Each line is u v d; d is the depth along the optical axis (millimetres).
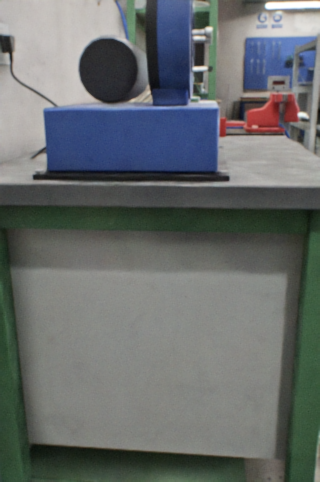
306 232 834
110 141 838
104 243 923
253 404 991
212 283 924
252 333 945
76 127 838
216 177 817
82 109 828
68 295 963
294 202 786
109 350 990
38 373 1024
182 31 771
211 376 982
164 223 856
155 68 806
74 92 1720
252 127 1655
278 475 1330
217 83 9386
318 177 847
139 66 983
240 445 1023
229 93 9417
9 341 957
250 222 839
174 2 768
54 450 1173
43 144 1411
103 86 997
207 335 957
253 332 944
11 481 1050
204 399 1000
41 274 956
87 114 829
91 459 1143
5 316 936
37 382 1031
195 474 1095
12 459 1032
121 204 817
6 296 938
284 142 1414
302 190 779
